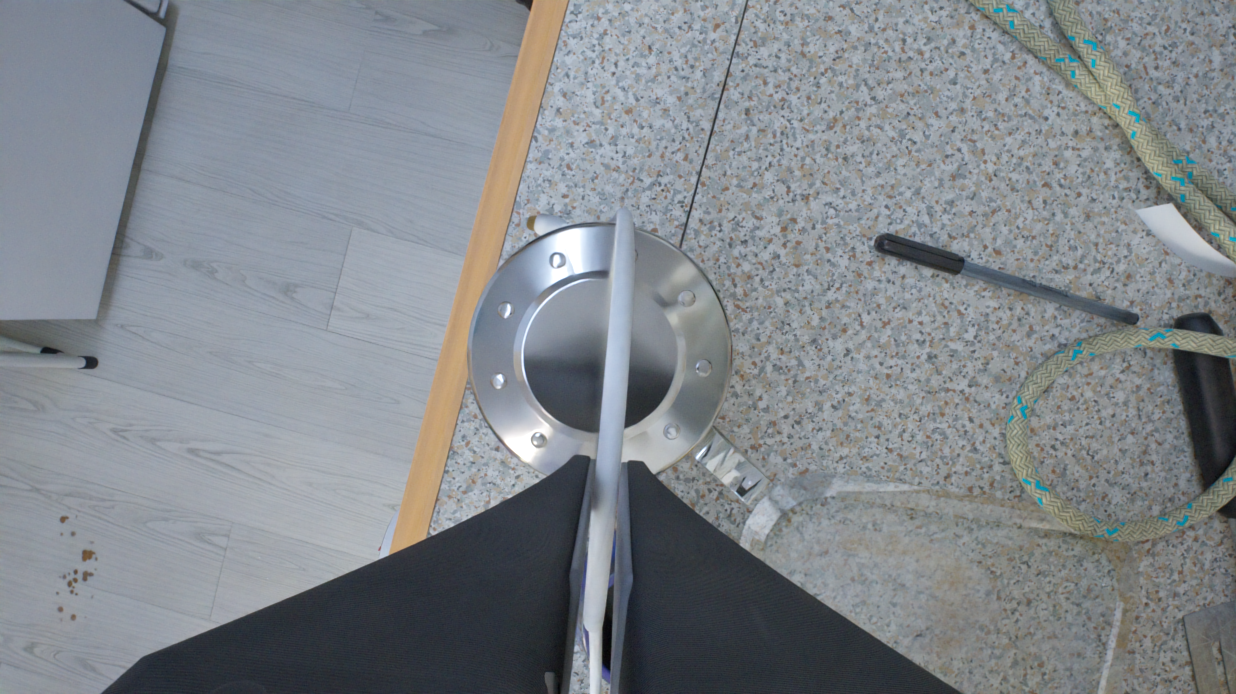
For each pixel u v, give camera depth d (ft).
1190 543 1.235
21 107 3.172
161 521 4.204
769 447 1.219
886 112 1.194
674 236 1.201
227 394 4.172
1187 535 1.234
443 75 4.096
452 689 0.182
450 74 4.096
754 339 1.210
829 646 0.227
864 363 1.214
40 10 3.127
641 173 1.196
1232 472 1.135
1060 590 1.237
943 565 1.232
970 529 1.230
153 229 4.121
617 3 1.182
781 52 1.187
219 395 4.172
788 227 1.201
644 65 1.187
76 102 3.478
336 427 4.187
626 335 0.466
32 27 3.111
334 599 0.225
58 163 3.471
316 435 4.189
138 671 0.178
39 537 4.202
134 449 4.182
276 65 4.083
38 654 4.237
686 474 1.220
